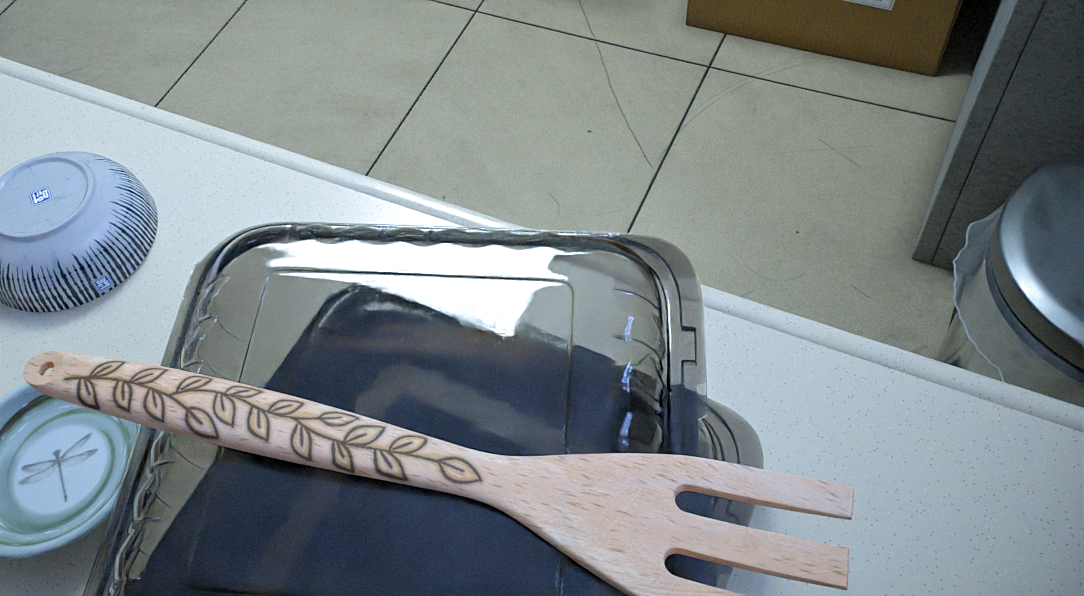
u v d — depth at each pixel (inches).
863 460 19.79
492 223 24.03
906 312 60.16
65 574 20.38
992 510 19.04
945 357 49.08
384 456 14.76
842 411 20.40
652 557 13.85
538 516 14.22
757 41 74.46
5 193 24.38
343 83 77.19
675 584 13.65
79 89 28.52
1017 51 48.90
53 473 21.31
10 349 23.71
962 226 58.46
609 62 75.09
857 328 59.89
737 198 66.36
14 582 20.43
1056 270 40.77
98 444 21.57
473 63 76.78
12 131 27.98
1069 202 42.49
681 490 14.48
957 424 20.02
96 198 24.04
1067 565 18.40
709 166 68.20
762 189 66.55
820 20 70.77
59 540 19.81
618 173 68.77
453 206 24.51
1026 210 42.56
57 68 81.89
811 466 19.82
